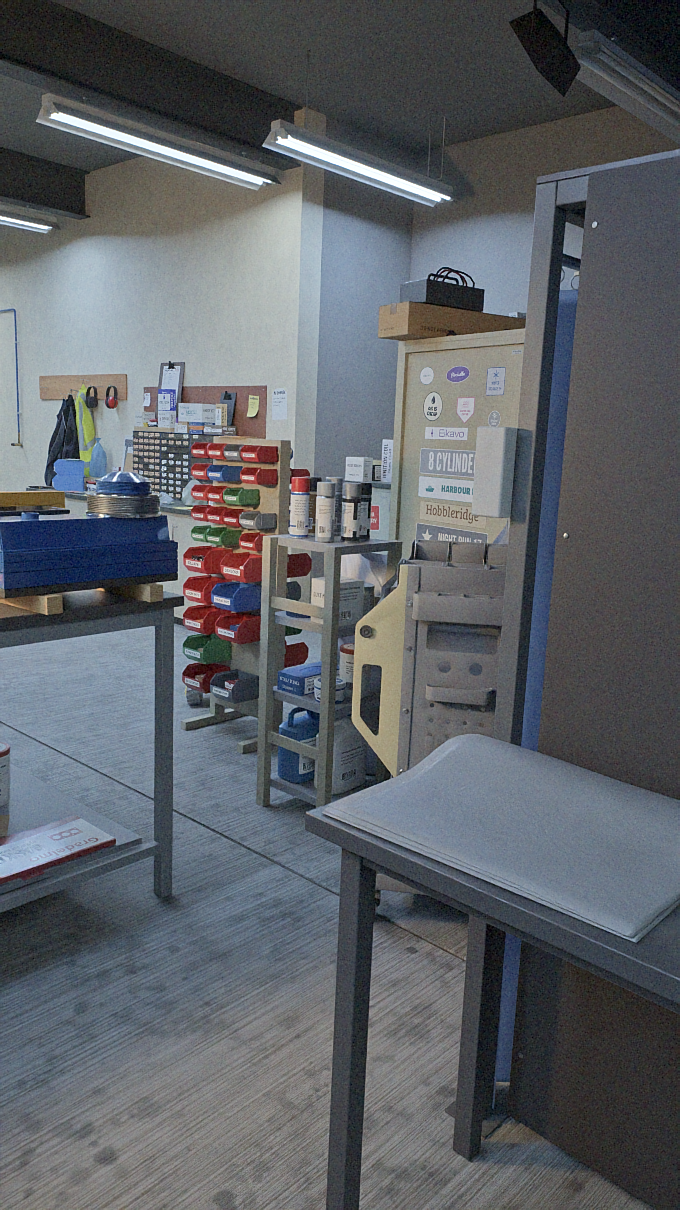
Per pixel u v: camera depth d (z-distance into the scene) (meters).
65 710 4.316
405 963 2.350
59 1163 1.676
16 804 2.775
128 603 2.353
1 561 2.094
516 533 1.606
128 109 4.898
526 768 1.447
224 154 5.397
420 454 4.568
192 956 2.342
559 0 3.490
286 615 3.178
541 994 1.672
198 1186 1.637
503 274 6.146
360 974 1.364
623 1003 1.557
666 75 4.172
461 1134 1.722
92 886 2.676
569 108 5.564
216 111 5.342
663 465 1.403
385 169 5.372
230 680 3.963
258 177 5.590
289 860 2.889
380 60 4.975
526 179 5.953
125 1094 1.852
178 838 3.012
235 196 6.231
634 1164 1.578
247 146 5.451
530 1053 1.704
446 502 4.434
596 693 1.525
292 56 4.972
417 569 2.338
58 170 7.264
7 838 2.511
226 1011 2.127
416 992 2.230
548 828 1.290
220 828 3.101
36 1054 1.959
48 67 4.577
